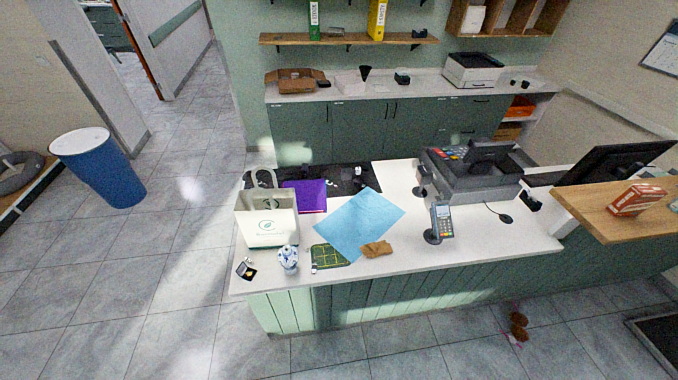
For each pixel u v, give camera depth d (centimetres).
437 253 116.1
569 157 268.7
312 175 151.0
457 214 133.4
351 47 249.3
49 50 213.0
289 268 100.4
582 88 246.7
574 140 262.3
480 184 131.7
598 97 234.3
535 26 260.3
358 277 107.1
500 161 138.0
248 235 106.4
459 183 128.3
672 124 192.3
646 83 204.5
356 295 133.9
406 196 141.5
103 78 260.4
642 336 174.6
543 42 277.1
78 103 245.4
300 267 108.7
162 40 382.0
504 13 249.0
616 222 109.8
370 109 249.2
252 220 99.6
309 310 138.3
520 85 268.0
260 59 243.8
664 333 175.6
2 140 258.4
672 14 187.3
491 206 138.5
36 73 222.9
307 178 148.9
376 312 159.1
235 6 212.2
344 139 269.6
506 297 182.2
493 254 116.8
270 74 235.3
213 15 214.0
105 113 258.7
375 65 265.4
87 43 244.1
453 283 144.6
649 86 203.0
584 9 243.0
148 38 348.3
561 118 273.4
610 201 119.0
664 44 192.3
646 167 199.2
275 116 238.3
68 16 225.8
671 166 194.8
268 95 229.3
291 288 104.2
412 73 276.2
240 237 118.4
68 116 252.3
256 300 118.4
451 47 264.9
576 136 260.1
